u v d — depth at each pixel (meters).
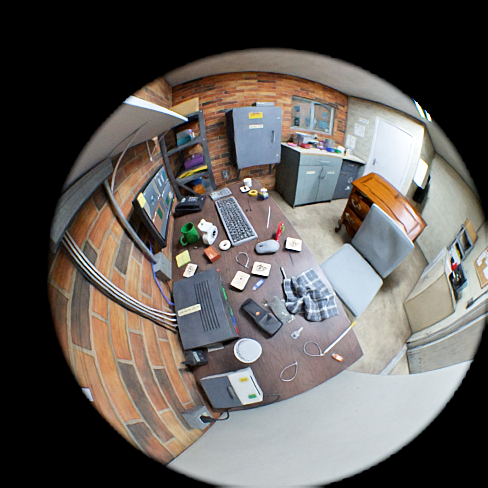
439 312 0.551
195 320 0.492
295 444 0.105
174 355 0.392
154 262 0.491
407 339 1.013
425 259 1.630
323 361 0.471
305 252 0.713
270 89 0.507
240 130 0.992
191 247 0.735
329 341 0.510
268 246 0.685
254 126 0.989
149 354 0.256
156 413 0.092
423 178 0.553
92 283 0.105
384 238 0.784
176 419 0.137
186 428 0.128
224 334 0.473
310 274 0.651
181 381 0.327
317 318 0.552
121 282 0.247
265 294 0.612
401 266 1.538
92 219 0.091
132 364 0.155
